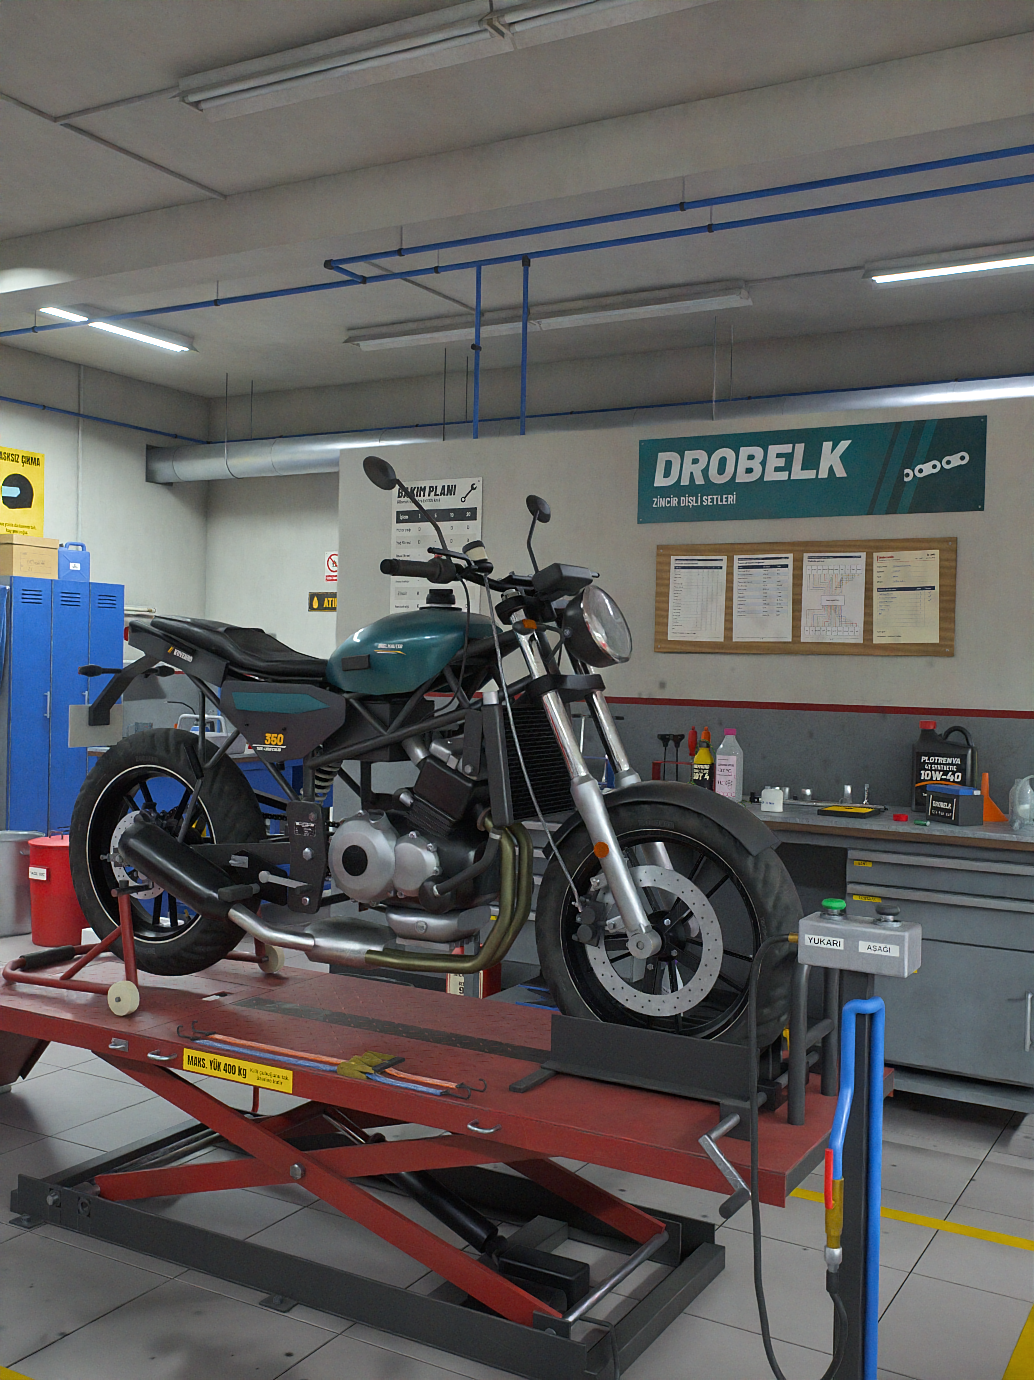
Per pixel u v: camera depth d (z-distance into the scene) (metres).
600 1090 2.665
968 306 7.249
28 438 8.825
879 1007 2.057
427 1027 3.094
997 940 3.740
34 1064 4.099
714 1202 3.388
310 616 9.782
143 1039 2.987
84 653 8.626
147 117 4.947
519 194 5.042
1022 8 4.007
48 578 8.508
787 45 4.266
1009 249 6.184
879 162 4.560
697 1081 2.632
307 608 9.796
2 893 6.348
